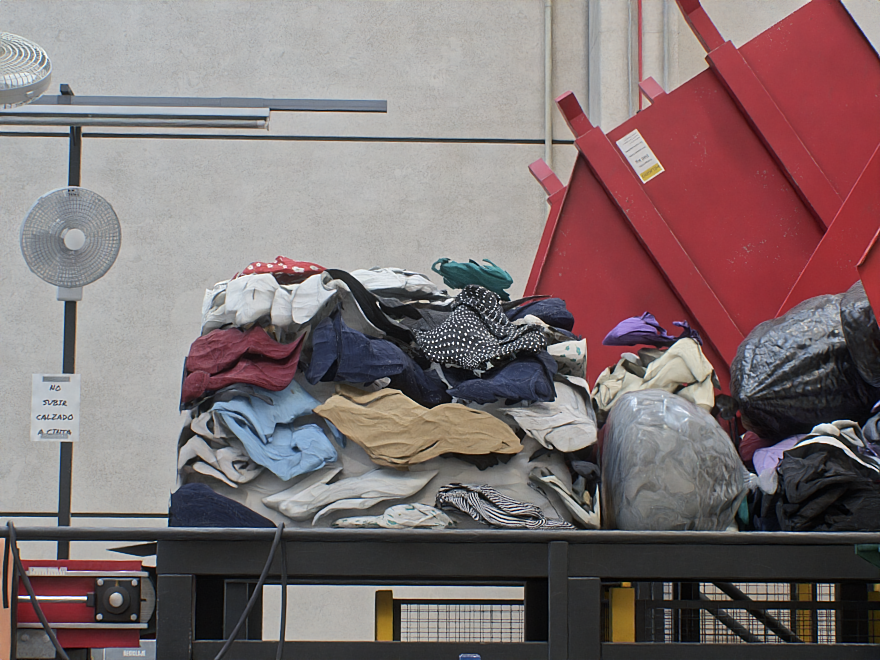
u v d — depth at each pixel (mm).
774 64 8405
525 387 5374
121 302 10906
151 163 11008
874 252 5590
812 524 5593
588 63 11170
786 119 8377
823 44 8423
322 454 5328
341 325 5418
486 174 11069
